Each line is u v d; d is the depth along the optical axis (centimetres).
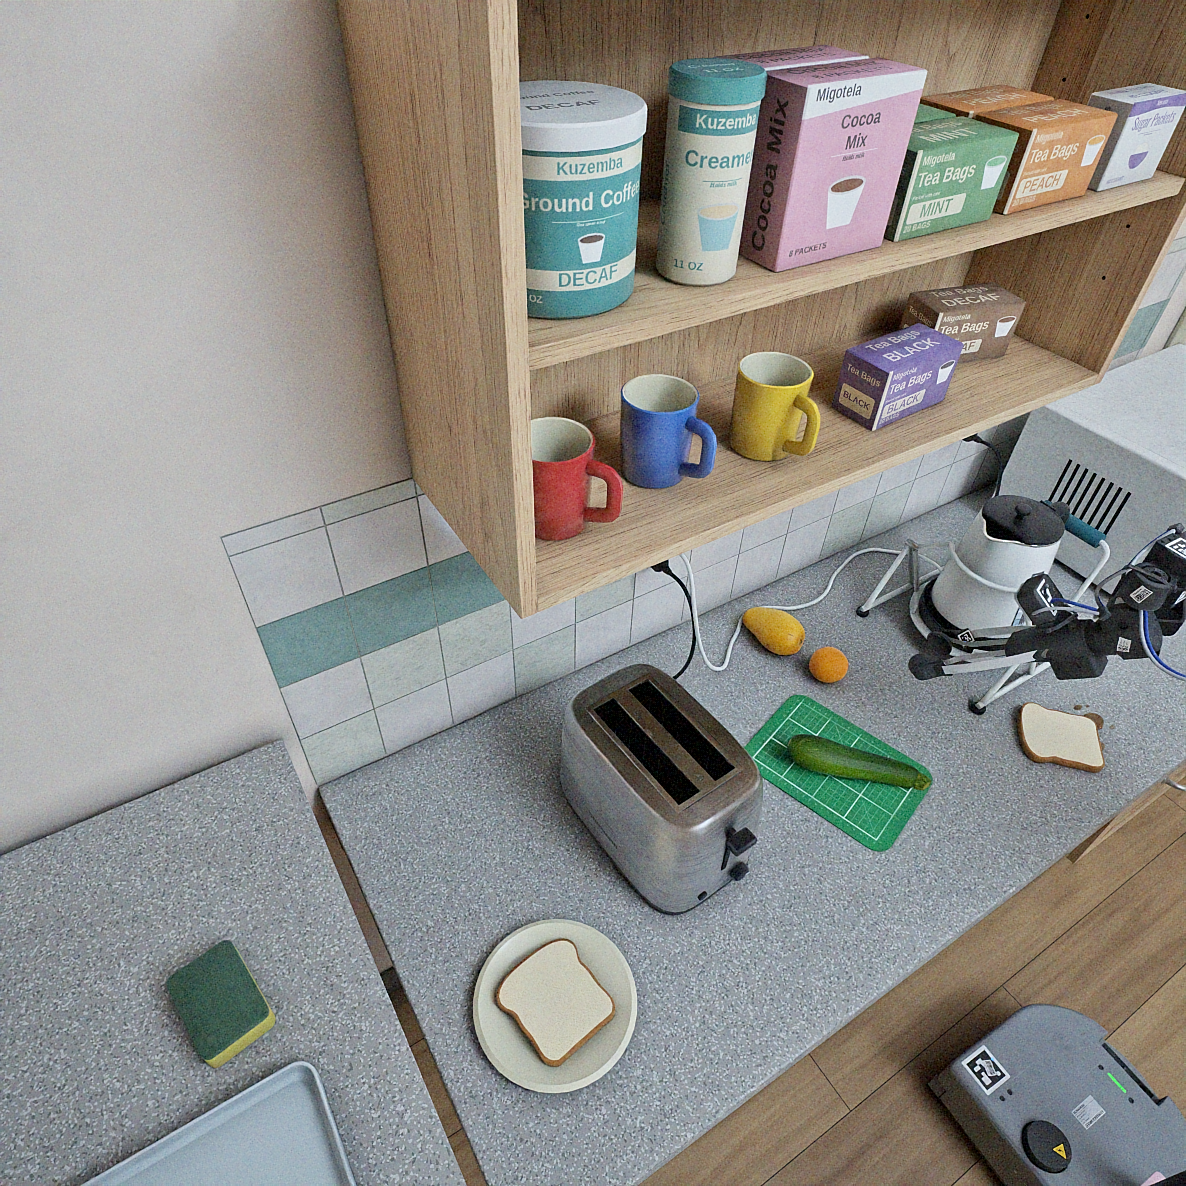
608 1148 83.4
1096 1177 132.3
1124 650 94.1
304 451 81.3
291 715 102.7
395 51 54.0
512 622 114.9
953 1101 147.1
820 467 90.3
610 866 106.1
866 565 151.0
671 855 91.7
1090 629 96.7
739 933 100.0
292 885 87.6
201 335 69.4
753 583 144.1
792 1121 150.9
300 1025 77.5
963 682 130.6
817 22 80.5
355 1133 71.2
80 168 58.2
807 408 84.1
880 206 70.9
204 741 97.8
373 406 82.4
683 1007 93.5
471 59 45.7
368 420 83.1
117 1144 70.2
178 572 82.0
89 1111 72.0
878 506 151.3
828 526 146.1
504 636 115.8
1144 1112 139.2
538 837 108.9
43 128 55.8
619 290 62.2
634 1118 85.4
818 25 80.8
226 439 76.2
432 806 112.0
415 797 112.9
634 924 100.5
